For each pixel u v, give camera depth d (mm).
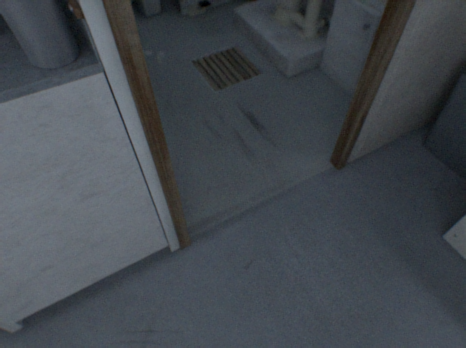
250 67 2174
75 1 618
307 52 2050
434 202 1577
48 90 682
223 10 2550
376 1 1645
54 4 613
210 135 1818
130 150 903
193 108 1939
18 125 702
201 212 1537
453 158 1645
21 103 673
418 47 1271
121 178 962
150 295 1322
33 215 896
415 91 1519
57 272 1125
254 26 2211
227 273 1373
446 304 1312
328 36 1951
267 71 2138
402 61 1283
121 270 1380
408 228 1499
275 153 1746
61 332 1246
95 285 1345
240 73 2135
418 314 1289
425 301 1317
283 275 1370
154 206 1207
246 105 1957
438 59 1416
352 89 1979
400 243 1457
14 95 656
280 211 1543
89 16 622
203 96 1999
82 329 1252
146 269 1382
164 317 1276
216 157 1728
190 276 1365
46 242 995
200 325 1260
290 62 2014
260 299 1315
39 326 1258
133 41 682
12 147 730
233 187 1619
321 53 2093
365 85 1302
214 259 1407
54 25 628
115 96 764
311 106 1952
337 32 1878
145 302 1307
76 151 819
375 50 1197
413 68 1364
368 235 1477
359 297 1323
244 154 1741
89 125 786
